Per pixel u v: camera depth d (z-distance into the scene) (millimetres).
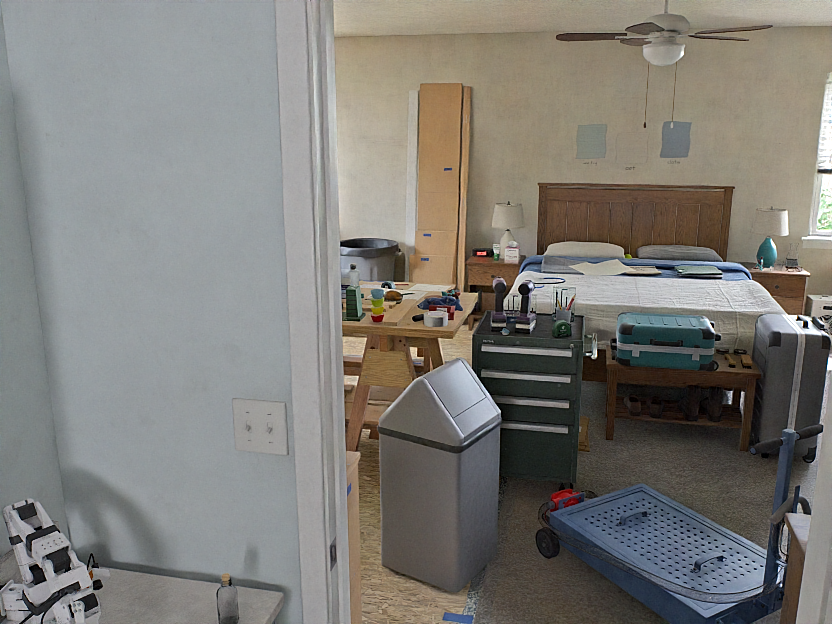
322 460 1533
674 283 5255
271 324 1494
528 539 3380
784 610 1977
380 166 6886
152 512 1667
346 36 6673
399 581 3081
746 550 2959
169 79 1419
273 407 1531
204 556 1665
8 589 1451
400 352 3602
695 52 6100
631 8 4885
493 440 3060
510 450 3648
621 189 6415
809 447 4054
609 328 4582
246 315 1501
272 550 1622
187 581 1619
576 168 6518
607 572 2964
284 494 1582
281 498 1586
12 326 1532
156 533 1679
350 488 2112
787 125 6081
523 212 6706
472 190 6757
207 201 1461
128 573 1648
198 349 1543
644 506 3294
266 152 1412
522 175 6631
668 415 4384
